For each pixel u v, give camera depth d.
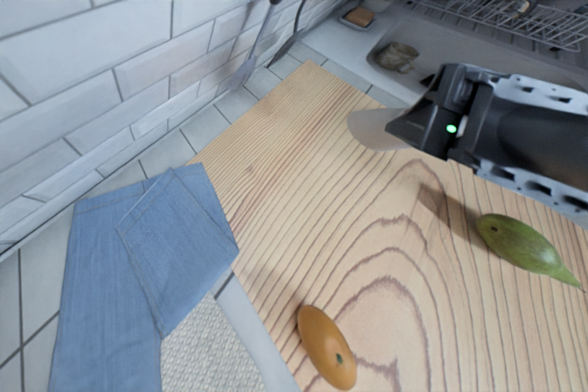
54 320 0.243
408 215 0.311
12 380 0.215
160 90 0.271
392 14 0.730
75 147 0.233
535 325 0.235
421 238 0.291
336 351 0.199
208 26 0.248
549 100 0.155
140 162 0.373
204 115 0.443
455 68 0.187
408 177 0.349
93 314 0.244
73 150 0.235
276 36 0.466
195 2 0.201
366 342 0.228
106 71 0.187
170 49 0.225
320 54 0.583
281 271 0.269
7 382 0.214
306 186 0.341
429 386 0.208
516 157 0.153
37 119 0.166
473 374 0.213
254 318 0.242
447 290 0.255
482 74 0.172
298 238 0.293
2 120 0.150
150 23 0.180
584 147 0.124
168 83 0.281
